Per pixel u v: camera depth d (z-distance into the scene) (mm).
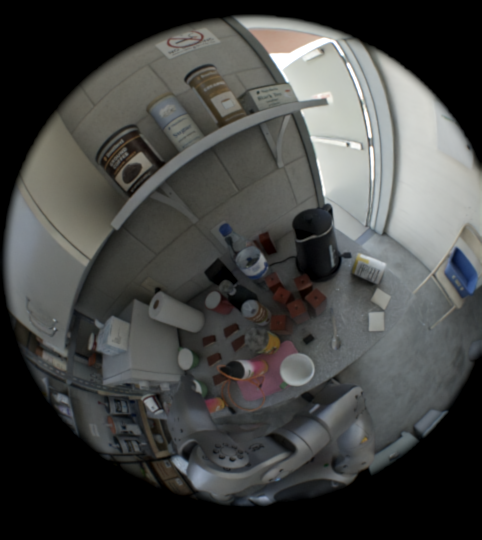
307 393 810
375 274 344
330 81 418
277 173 486
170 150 308
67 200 113
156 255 507
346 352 315
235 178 448
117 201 289
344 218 1658
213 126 307
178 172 364
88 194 178
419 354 484
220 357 472
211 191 447
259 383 344
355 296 396
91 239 168
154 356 405
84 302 435
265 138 383
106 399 620
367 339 304
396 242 1127
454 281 305
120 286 505
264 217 596
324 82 469
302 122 357
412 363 487
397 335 718
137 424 604
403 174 633
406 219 866
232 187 466
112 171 175
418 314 674
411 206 733
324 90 560
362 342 307
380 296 344
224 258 655
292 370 345
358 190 1207
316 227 350
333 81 398
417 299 742
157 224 438
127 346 343
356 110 511
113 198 274
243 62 151
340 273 465
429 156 286
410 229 867
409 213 795
